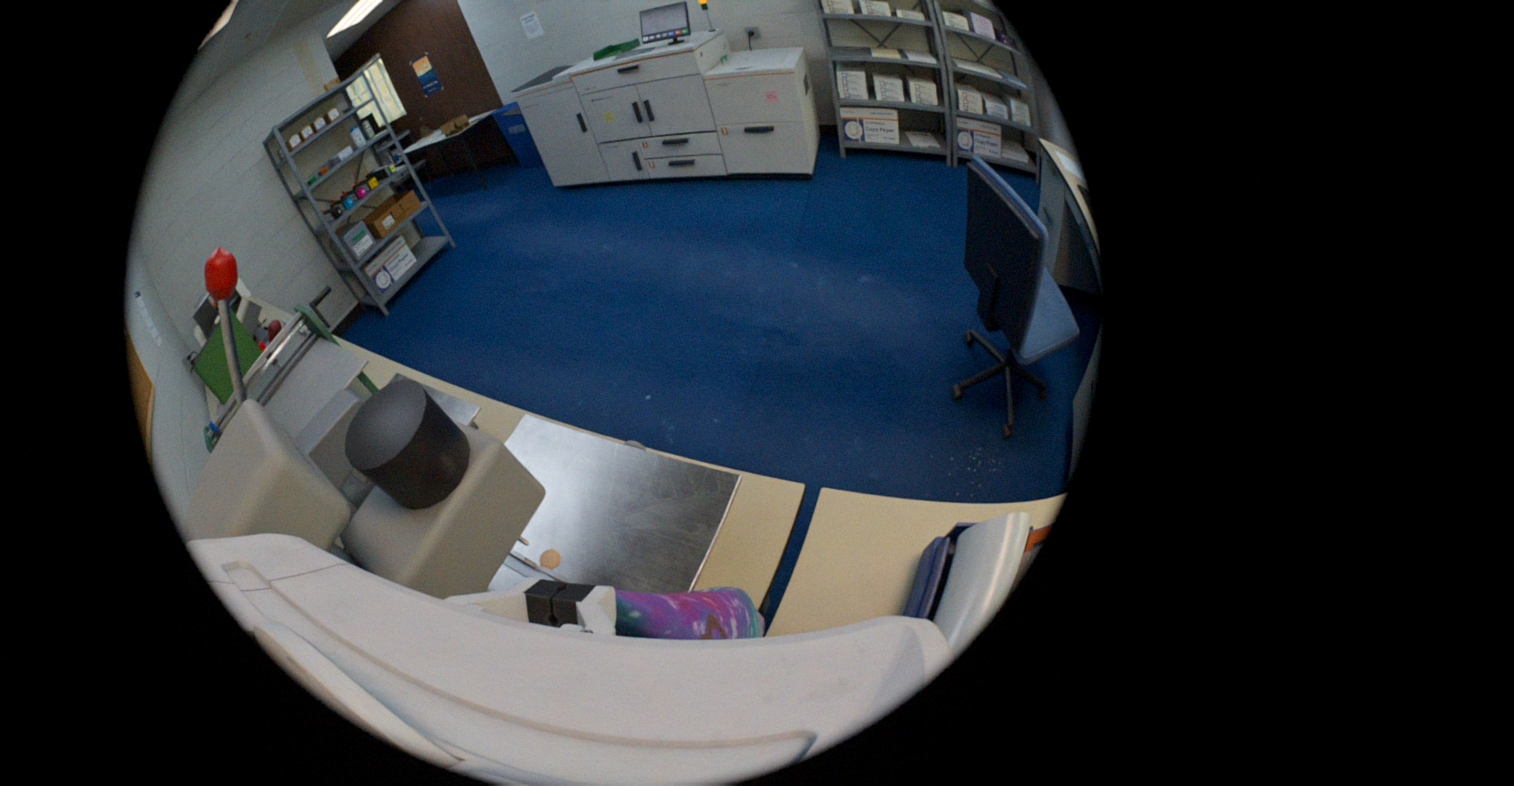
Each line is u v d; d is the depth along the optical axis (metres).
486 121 4.547
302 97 2.600
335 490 0.204
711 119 2.697
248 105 2.151
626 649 0.068
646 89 2.751
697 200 2.955
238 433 0.191
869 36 2.364
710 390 1.754
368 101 2.783
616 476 0.525
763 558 0.464
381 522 0.284
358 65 5.011
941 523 0.384
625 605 0.146
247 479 0.154
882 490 1.166
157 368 0.883
